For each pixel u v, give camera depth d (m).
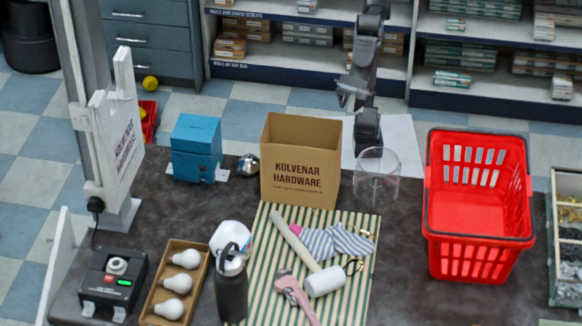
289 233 2.527
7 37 4.600
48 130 4.288
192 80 4.478
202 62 4.493
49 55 4.607
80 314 2.362
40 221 3.802
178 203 2.690
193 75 4.421
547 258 2.448
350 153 2.990
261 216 2.634
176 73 4.436
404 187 2.707
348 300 2.369
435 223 2.576
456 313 2.315
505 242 2.222
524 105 4.163
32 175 4.036
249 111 4.351
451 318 2.303
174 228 2.608
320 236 2.533
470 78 4.270
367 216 2.616
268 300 2.381
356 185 2.723
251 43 4.571
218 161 2.783
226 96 4.451
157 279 2.426
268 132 2.684
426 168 2.453
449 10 4.143
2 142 4.227
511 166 2.580
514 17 4.076
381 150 2.933
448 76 4.189
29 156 4.141
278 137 2.694
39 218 3.816
